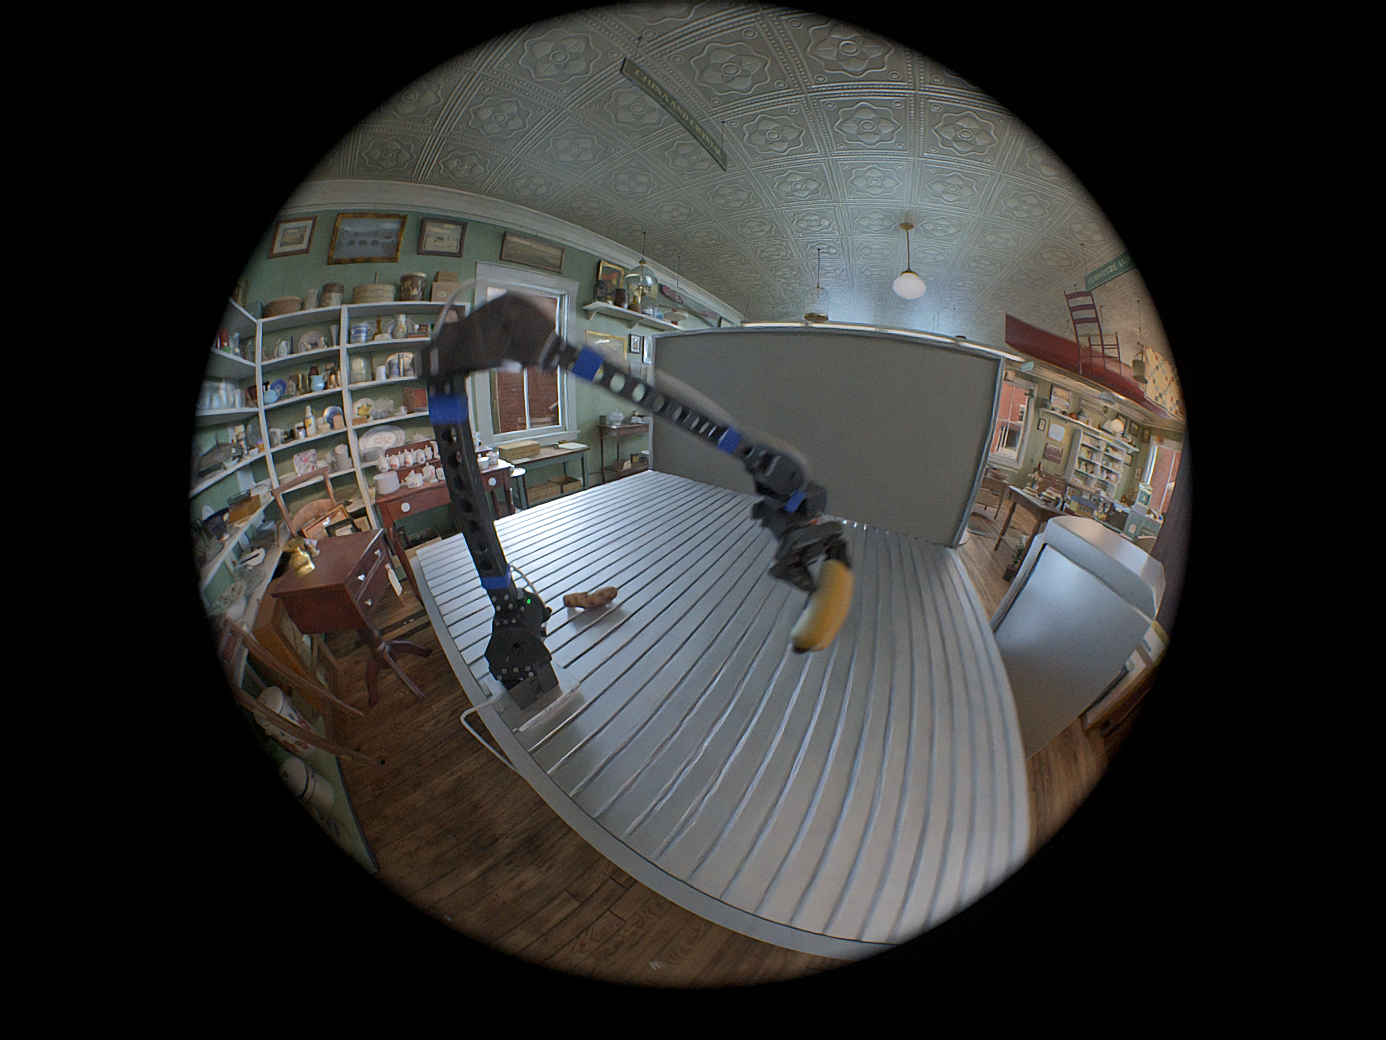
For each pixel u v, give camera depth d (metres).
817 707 0.400
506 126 0.614
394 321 1.233
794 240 2.282
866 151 0.816
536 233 1.877
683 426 0.327
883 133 0.608
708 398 1.386
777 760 0.309
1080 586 0.406
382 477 1.042
